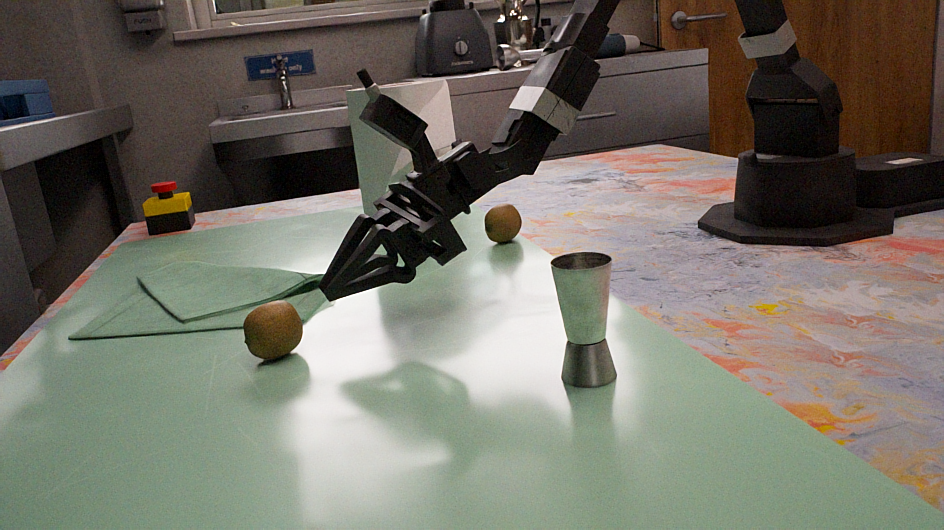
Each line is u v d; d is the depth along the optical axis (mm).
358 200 1298
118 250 1108
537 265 792
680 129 1884
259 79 2135
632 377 509
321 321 693
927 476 368
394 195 692
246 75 2127
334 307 730
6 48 1963
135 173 2117
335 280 608
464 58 1968
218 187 2183
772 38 758
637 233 877
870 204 835
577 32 647
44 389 605
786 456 397
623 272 739
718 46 2228
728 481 381
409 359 582
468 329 631
